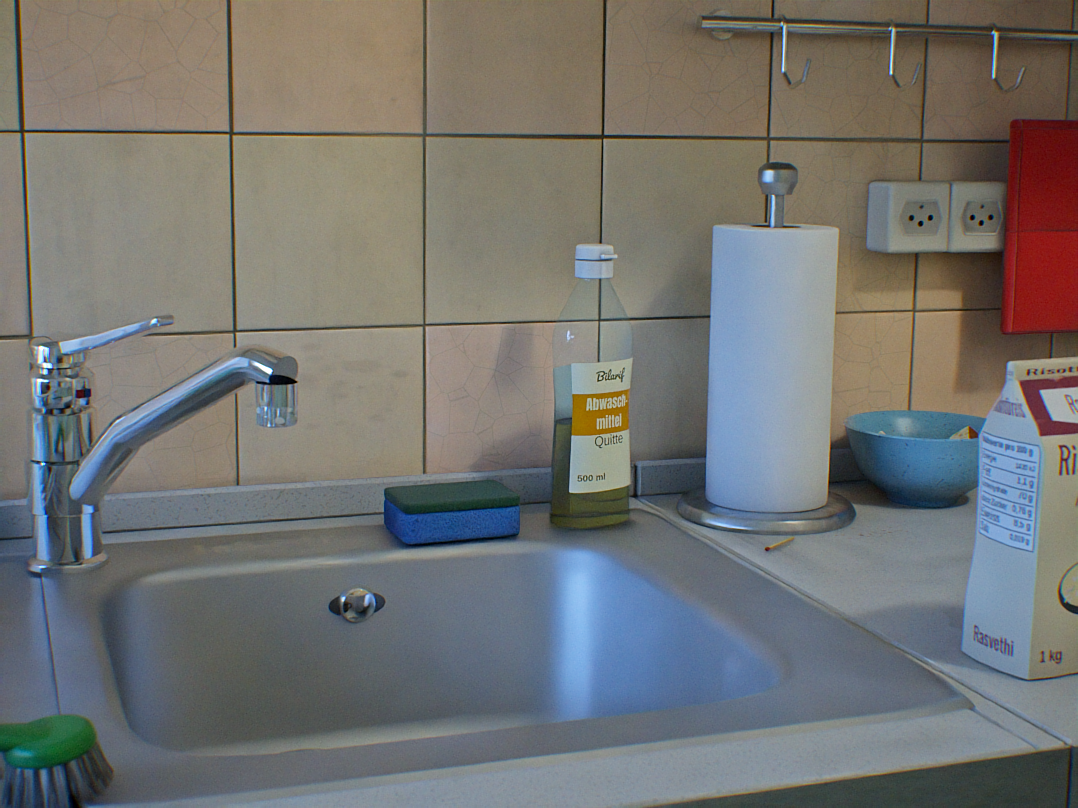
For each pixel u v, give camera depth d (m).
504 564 1.220
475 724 1.225
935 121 1.413
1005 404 0.913
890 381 1.442
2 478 1.200
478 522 1.216
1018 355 1.483
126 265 1.204
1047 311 1.417
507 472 1.325
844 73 1.376
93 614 1.028
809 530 1.244
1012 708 0.872
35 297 1.186
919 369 1.450
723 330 1.261
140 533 1.226
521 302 1.313
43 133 1.169
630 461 1.369
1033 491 0.900
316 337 1.261
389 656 1.200
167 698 1.142
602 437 1.244
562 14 1.284
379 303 1.273
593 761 0.792
